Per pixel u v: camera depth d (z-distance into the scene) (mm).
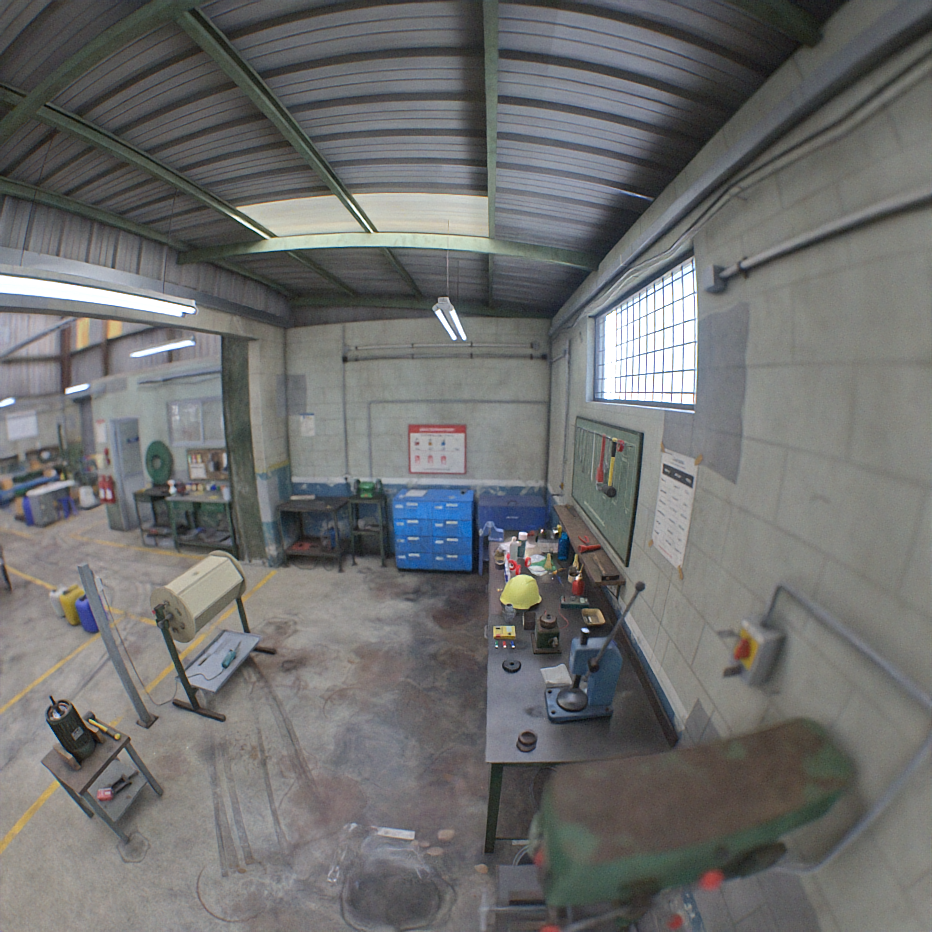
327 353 4400
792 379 690
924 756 207
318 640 3091
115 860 776
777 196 589
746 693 784
